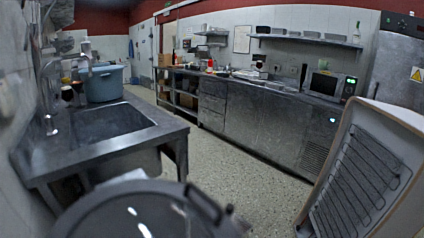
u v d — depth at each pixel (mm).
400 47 687
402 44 669
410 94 713
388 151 461
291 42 1951
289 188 1586
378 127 545
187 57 3606
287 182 1670
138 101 1097
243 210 1342
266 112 1768
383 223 390
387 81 829
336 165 839
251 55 2458
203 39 3103
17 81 436
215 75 2322
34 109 638
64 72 2088
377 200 470
